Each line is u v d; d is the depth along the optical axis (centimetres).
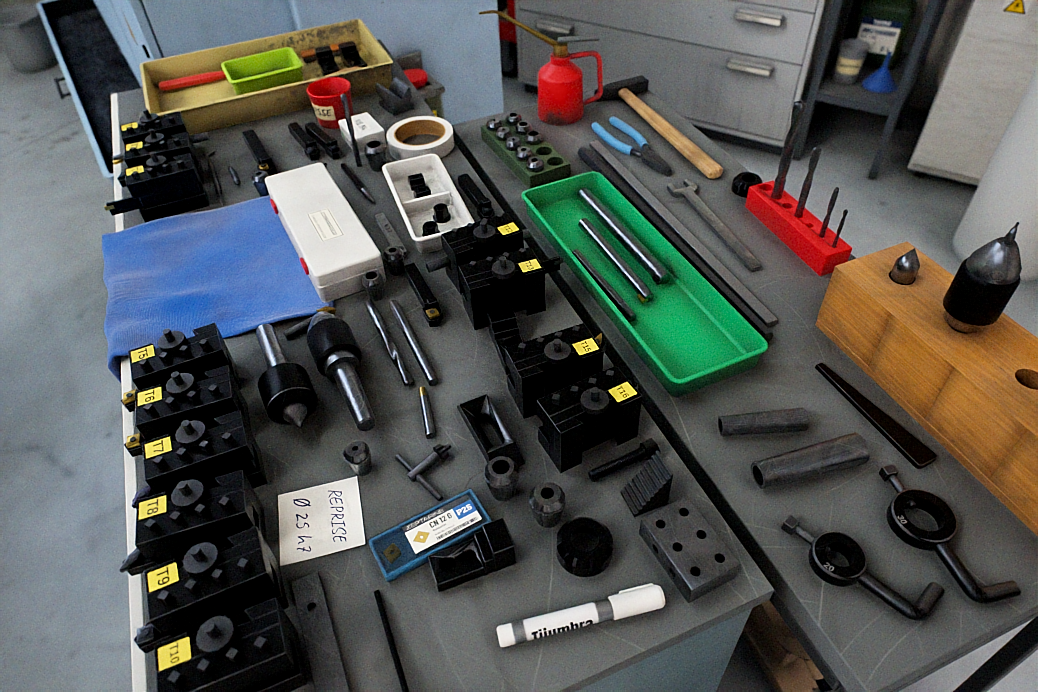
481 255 87.5
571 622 57.8
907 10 258.2
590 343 72.8
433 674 56.8
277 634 53.1
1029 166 207.8
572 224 99.8
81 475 191.8
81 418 205.9
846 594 61.5
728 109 284.4
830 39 251.0
